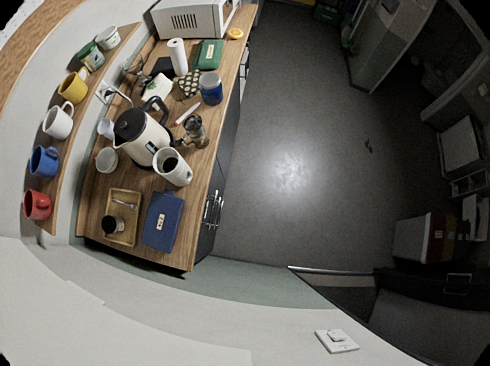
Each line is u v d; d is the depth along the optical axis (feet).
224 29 2.786
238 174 5.370
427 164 5.502
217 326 1.317
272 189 5.316
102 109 2.343
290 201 5.272
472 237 3.157
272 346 1.100
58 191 1.422
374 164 5.452
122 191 2.428
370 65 4.544
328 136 5.560
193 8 2.128
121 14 1.653
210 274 2.986
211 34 2.748
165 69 2.759
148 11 2.212
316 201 5.274
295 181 5.351
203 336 1.117
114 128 1.841
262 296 2.299
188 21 2.427
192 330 1.168
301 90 5.794
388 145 5.563
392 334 3.278
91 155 2.344
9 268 0.286
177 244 2.376
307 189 5.321
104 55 1.659
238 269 3.808
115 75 2.336
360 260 5.022
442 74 4.766
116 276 1.742
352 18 4.409
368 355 0.824
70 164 1.957
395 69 6.213
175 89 2.701
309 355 0.966
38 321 0.217
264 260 5.044
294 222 5.191
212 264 3.819
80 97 1.497
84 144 2.164
